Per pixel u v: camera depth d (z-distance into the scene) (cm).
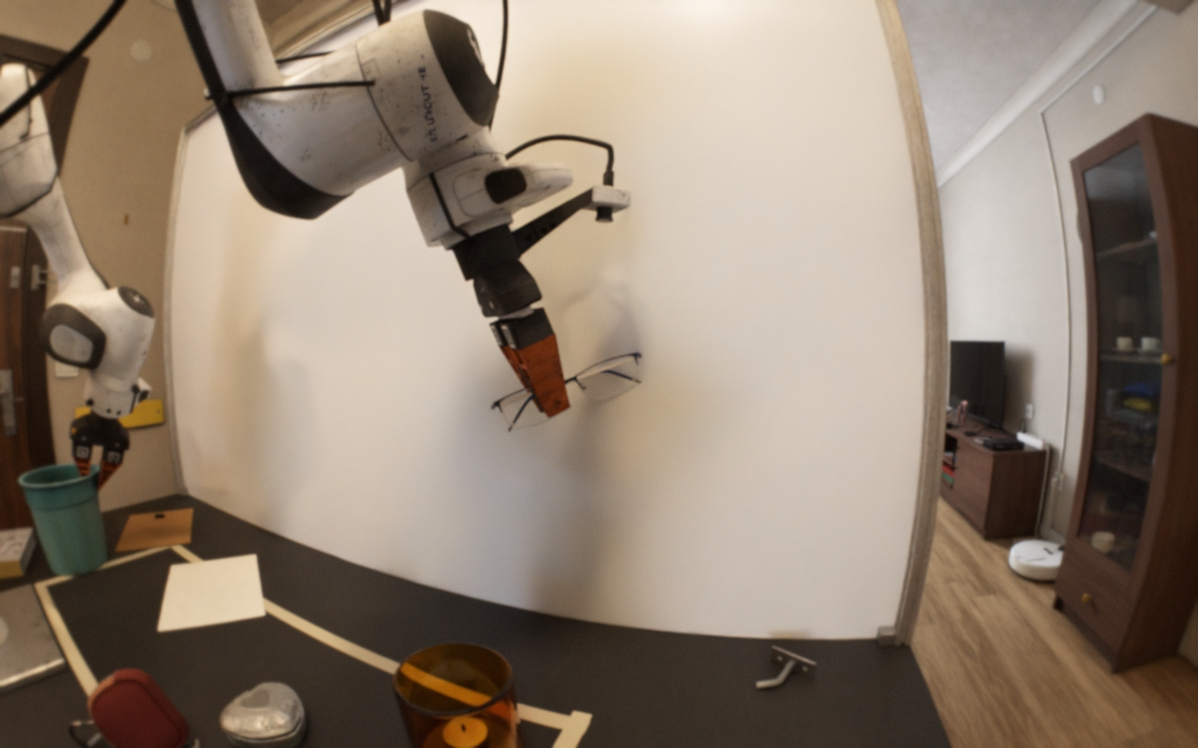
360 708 33.7
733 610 48.4
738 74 46.0
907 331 42.4
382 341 60.6
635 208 50.0
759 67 45.3
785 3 43.7
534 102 53.0
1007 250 234.6
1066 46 124.1
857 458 44.3
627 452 51.3
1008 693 90.7
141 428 108.5
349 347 62.6
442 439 58.3
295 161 23.2
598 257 51.4
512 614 54.6
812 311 45.2
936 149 279.5
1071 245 163.9
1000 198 234.8
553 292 53.0
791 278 45.7
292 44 140.8
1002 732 76.9
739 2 45.3
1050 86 151.8
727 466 48.2
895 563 43.1
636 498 51.2
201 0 14.6
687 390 49.2
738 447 47.9
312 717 30.7
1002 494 195.1
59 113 66.5
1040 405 200.6
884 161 42.1
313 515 67.4
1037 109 170.7
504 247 36.4
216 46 16.9
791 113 44.7
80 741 14.1
